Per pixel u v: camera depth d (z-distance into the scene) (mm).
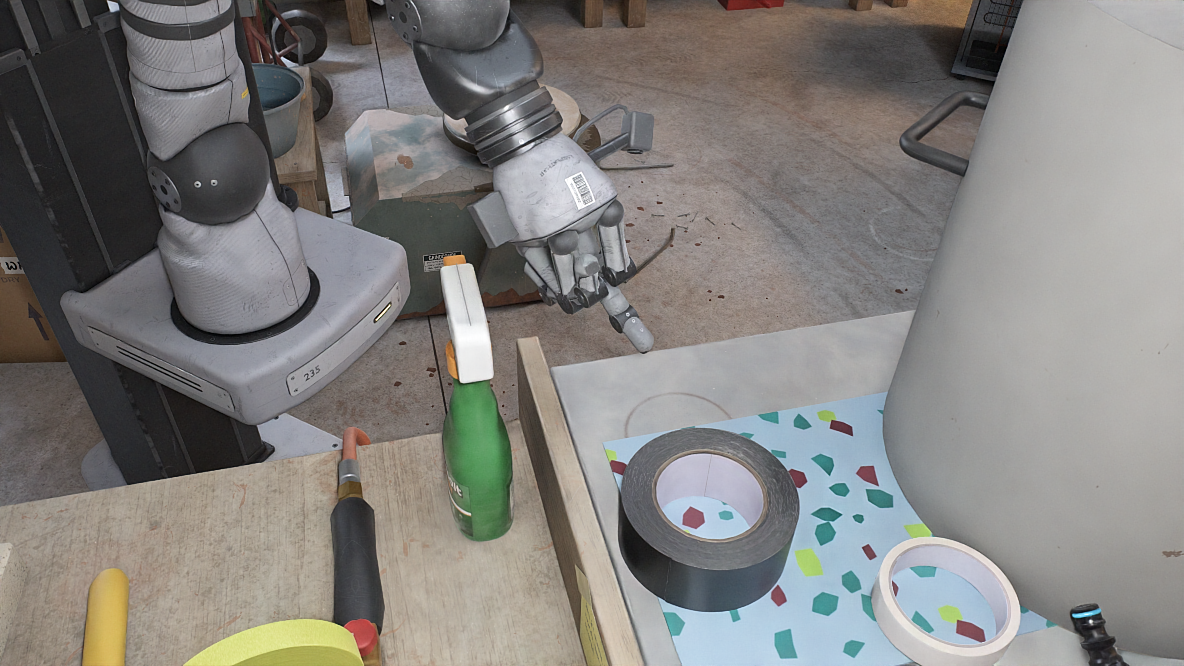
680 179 2585
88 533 727
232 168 878
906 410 693
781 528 615
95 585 669
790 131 2826
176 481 770
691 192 2534
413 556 721
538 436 724
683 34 3375
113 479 1387
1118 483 535
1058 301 516
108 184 1015
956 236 613
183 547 720
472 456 673
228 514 746
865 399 785
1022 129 522
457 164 1943
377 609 653
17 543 718
